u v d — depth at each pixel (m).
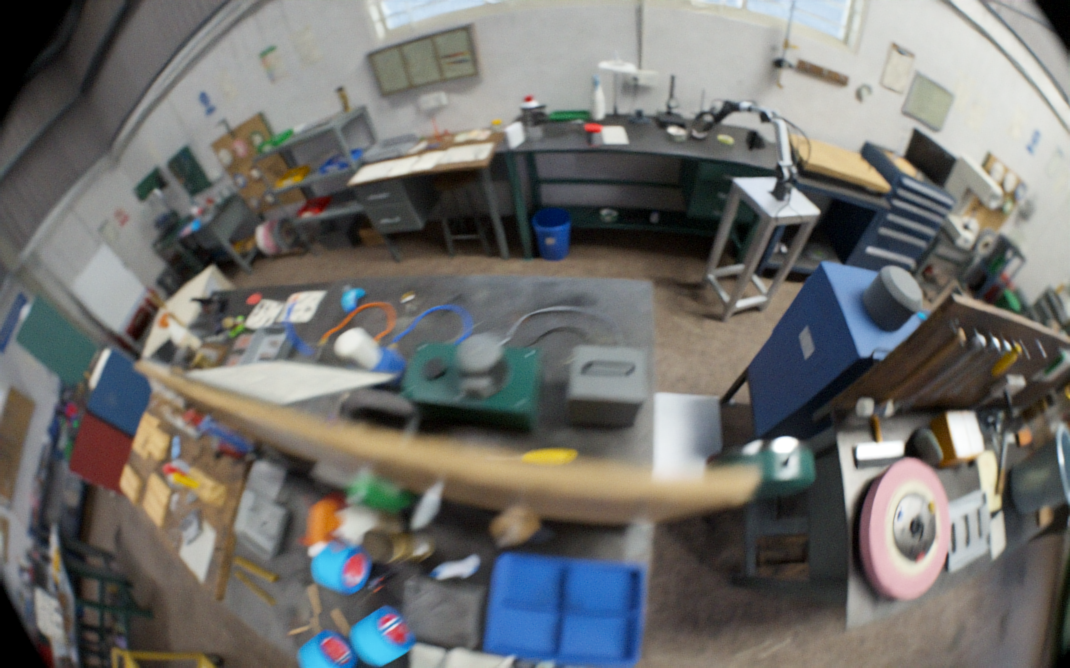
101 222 1.587
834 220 1.943
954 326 0.355
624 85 1.604
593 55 1.468
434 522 0.706
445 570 0.512
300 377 0.596
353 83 1.622
